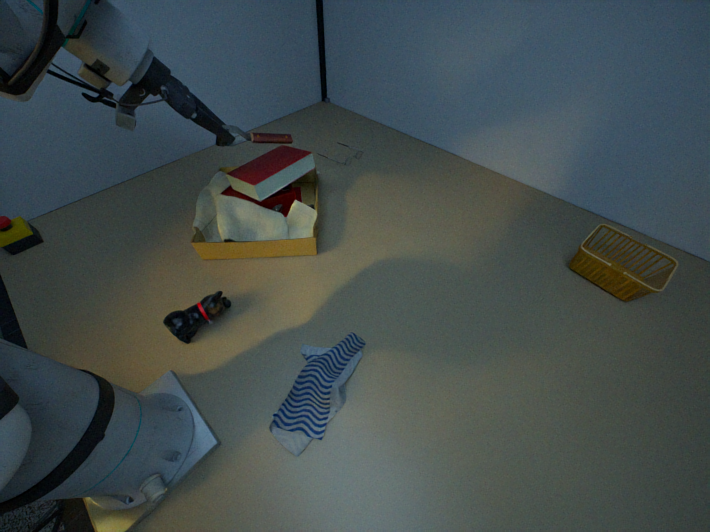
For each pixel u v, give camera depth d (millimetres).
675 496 431
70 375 287
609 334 598
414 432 480
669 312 633
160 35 787
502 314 625
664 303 648
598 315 626
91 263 702
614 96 675
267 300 641
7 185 729
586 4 623
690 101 601
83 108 754
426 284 674
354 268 702
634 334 599
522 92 794
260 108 1125
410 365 552
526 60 748
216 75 945
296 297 647
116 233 769
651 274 663
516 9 704
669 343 587
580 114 736
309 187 904
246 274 686
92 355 557
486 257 730
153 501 385
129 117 469
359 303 639
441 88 940
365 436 476
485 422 491
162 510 414
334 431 480
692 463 457
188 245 744
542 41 706
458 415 497
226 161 998
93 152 819
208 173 951
